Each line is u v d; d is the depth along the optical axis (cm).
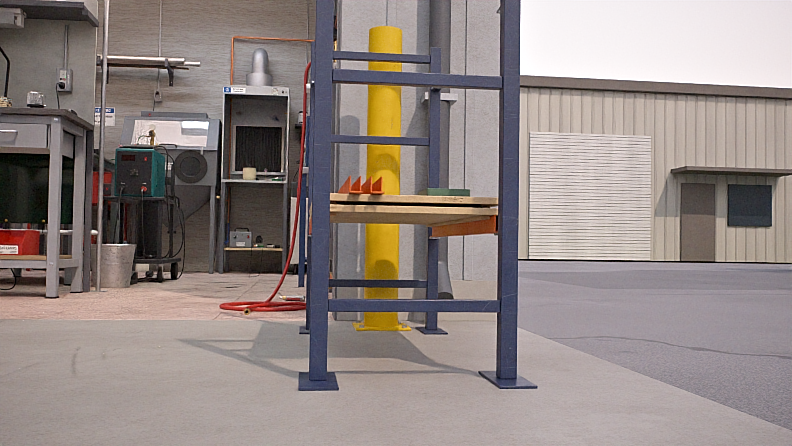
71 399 128.4
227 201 741.5
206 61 747.4
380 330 242.1
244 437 105.3
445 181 270.3
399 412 122.9
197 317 275.8
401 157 277.9
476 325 263.2
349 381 150.4
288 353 188.0
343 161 275.2
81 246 396.1
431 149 242.8
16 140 354.9
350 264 274.4
